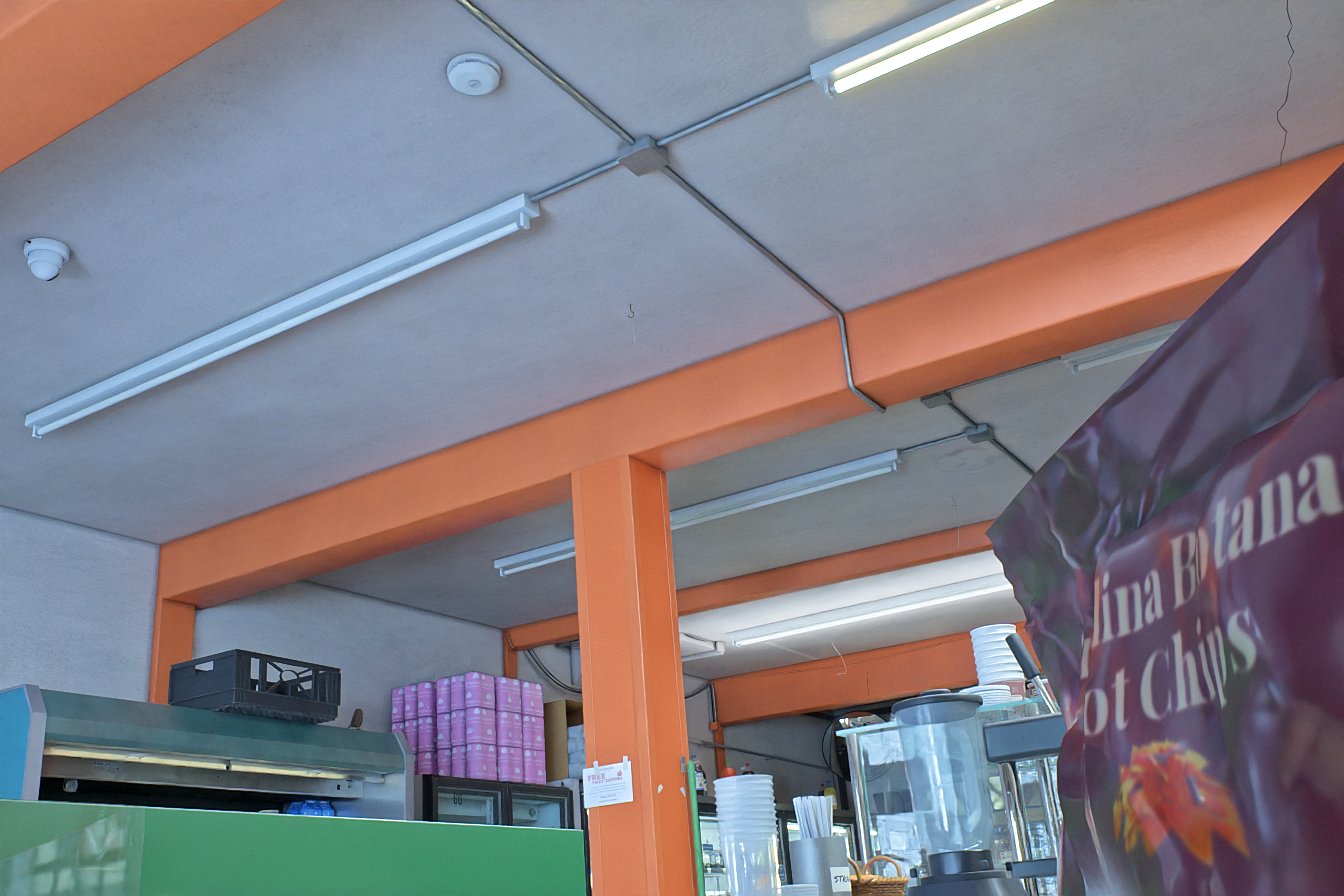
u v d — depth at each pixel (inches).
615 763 183.32
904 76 133.75
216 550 244.75
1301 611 4.67
